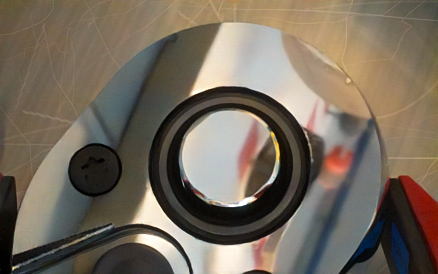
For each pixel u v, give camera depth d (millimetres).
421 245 142
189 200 146
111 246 147
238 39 152
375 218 146
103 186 147
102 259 144
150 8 196
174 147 148
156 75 151
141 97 151
